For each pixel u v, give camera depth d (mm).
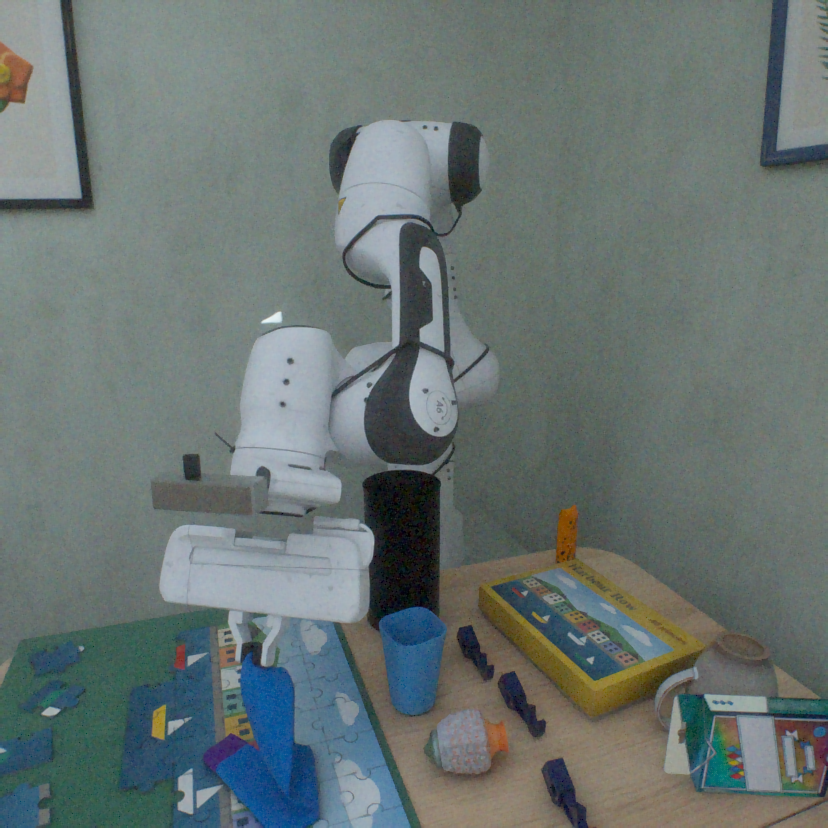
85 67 1012
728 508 972
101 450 1171
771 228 851
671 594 909
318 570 559
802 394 830
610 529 1278
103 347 1129
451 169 792
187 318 1164
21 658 762
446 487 1030
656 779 589
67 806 555
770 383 877
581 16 1204
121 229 1091
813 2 740
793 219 817
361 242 674
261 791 563
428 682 665
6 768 592
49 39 976
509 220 1327
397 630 699
